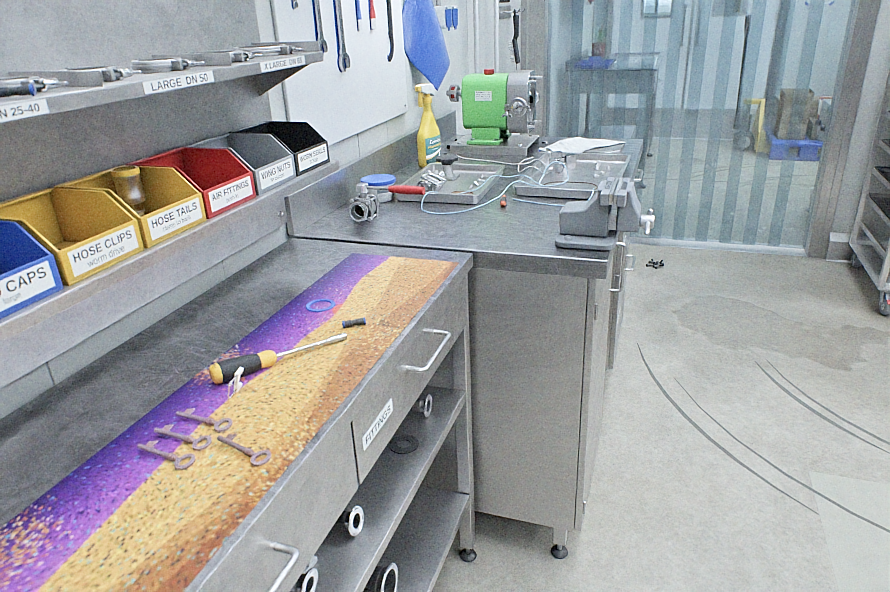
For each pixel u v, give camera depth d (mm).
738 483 2004
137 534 692
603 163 2113
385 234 1563
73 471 793
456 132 2764
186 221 991
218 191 1055
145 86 884
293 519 794
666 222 4298
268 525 733
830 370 2569
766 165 5562
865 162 3386
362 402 944
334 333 1099
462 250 1452
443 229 1580
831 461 2079
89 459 813
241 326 1140
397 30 2063
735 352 2726
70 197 917
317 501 849
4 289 725
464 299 1410
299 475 789
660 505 1932
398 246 1502
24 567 657
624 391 2493
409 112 2253
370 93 1925
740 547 1774
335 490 897
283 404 908
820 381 2501
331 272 1352
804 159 5651
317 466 840
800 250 3744
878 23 3130
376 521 1158
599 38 5709
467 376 1528
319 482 849
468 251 1448
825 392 2432
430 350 1225
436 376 1632
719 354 2717
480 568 1745
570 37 5330
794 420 2283
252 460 789
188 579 634
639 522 1873
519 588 1681
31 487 770
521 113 2204
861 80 3236
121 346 1089
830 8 5854
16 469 802
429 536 1542
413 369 1110
